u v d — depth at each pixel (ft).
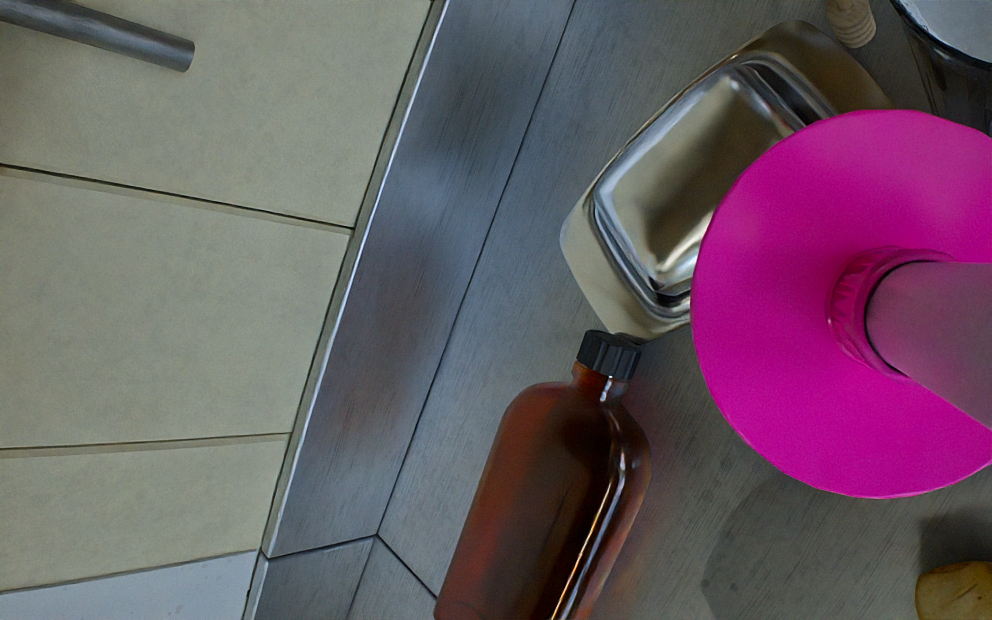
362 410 1.320
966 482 0.730
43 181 0.755
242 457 1.210
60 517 0.969
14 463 0.875
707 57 1.031
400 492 1.504
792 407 0.272
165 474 1.095
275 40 0.901
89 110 0.759
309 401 1.216
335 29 0.960
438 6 1.031
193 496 1.162
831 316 0.258
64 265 0.822
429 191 1.187
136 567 1.128
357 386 1.279
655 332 1.061
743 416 0.281
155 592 1.174
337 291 1.171
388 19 1.017
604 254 1.141
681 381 1.042
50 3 0.630
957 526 0.732
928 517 0.760
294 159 1.018
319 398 1.220
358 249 1.136
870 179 0.249
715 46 1.021
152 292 0.939
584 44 1.211
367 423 1.348
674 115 0.945
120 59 0.758
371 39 1.014
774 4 0.948
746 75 0.882
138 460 1.042
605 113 1.172
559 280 1.226
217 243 0.985
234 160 0.944
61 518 0.971
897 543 0.785
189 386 1.059
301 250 1.107
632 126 1.130
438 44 1.050
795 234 0.264
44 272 0.805
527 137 1.299
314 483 1.312
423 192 1.178
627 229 0.986
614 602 1.095
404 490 1.494
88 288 0.862
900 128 0.241
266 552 1.312
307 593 1.459
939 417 0.246
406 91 1.072
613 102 1.160
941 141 0.235
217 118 0.894
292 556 1.369
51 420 0.896
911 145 0.240
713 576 0.972
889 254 0.213
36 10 0.619
